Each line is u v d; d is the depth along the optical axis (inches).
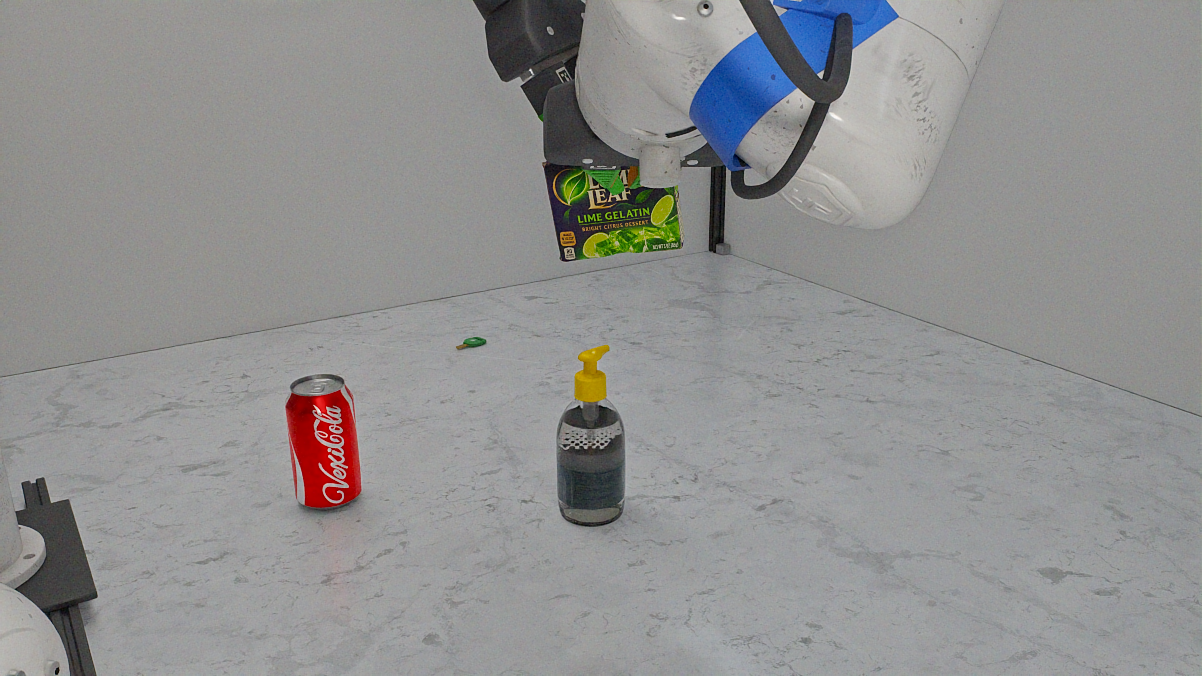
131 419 46.19
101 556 35.45
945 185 55.69
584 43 16.67
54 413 46.85
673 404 47.59
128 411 47.03
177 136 52.22
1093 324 49.80
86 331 52.52
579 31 26.71
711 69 14.26
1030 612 32.23
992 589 33.41
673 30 13.99
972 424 45.45
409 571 34.46
